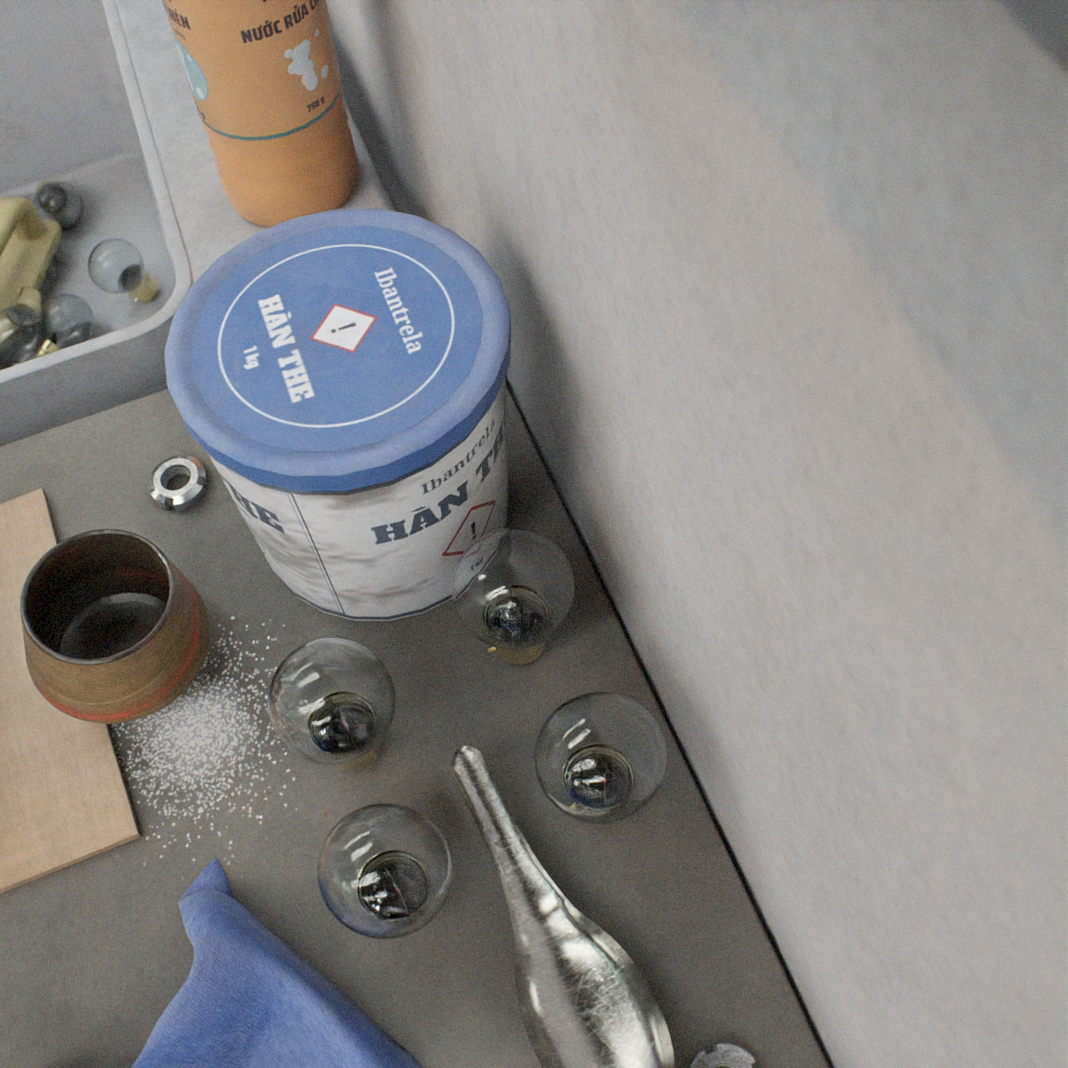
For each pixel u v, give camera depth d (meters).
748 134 0.229
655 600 0.435
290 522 0.428
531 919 0.425
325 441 0.396
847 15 0.179
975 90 0.155
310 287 0.431
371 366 0.411
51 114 1.032
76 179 1.084
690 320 0.298
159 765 0.471
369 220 0.447
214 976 0.392
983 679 0.212
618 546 0.463
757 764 0.376
